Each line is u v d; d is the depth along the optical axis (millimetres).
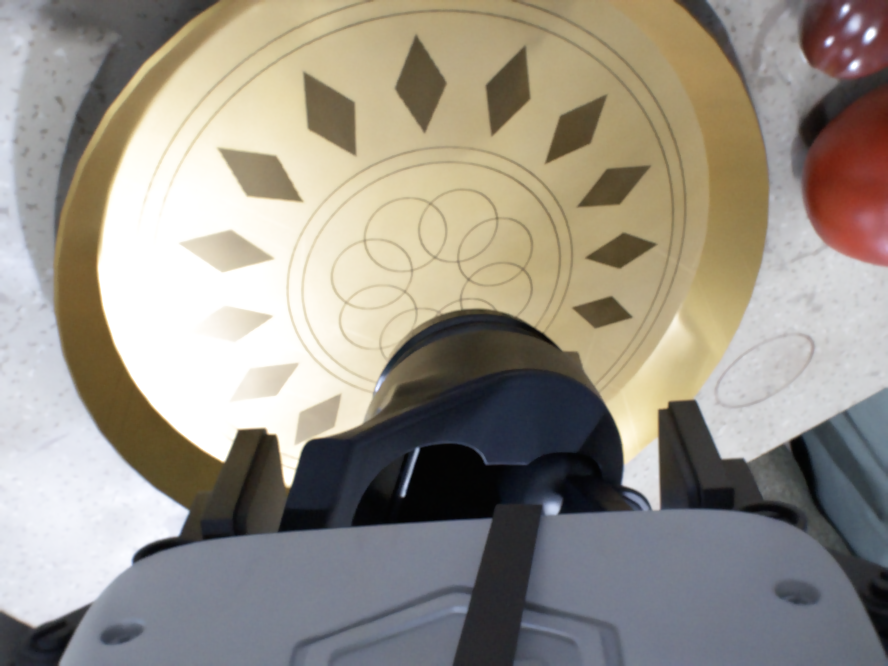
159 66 296
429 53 341
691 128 406
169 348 389
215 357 401
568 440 253
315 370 425
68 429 406
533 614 152
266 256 375
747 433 593
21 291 355
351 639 150
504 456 246
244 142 340
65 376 387
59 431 405
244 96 328
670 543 166
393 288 409
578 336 470
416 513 270
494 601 150
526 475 255
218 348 398
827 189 414
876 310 551
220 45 313
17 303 357
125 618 161
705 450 218
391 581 162
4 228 336
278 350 410
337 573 165
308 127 344
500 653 138
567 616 153
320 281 393
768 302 512
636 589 156
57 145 322
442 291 420
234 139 338
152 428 408
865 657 143
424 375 247
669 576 159
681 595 154
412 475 293
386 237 389
